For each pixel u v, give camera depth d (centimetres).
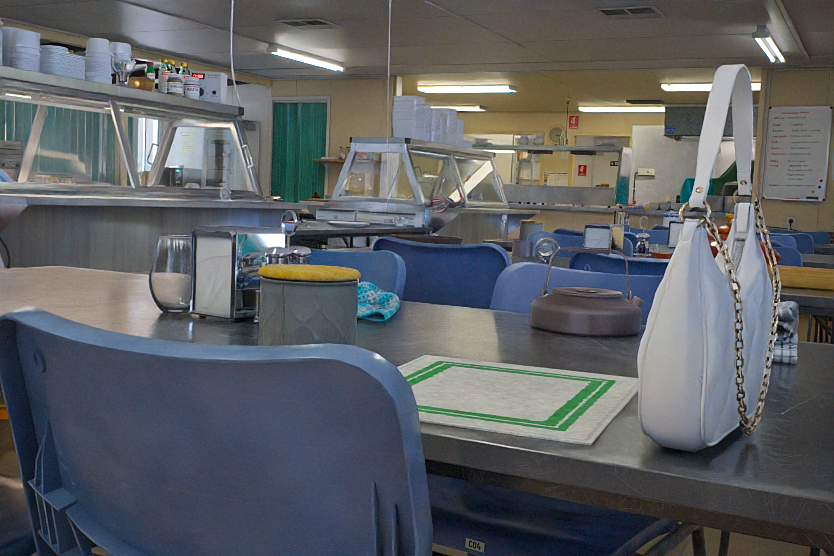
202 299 145.1
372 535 76.0
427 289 267.4
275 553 80.3
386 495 76.4
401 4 677.5
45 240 359.2
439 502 149.2
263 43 886.5
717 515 74.7
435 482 160.0
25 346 89.8
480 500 153.9
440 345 130.0
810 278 257.5
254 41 876.9
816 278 256.7
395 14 715.8
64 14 779.9
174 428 80.3
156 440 81.7
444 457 81.1
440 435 81.2
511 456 78.3
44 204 322.8
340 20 751.0
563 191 998.7
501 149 1055.1
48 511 92.6
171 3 712.6
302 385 74.3
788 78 892.1
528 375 109.4
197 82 459.1
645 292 172.1
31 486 93.2
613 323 145.6
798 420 93.0
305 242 902.2
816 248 596.9
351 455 75.6
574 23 719.1
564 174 1414.7
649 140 1354.3
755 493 69.6
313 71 1075.4
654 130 1350.3
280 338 110.6
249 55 970.5
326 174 1128.7
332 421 74.8
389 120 1076.4
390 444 74.7
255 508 79.6
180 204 384.8
